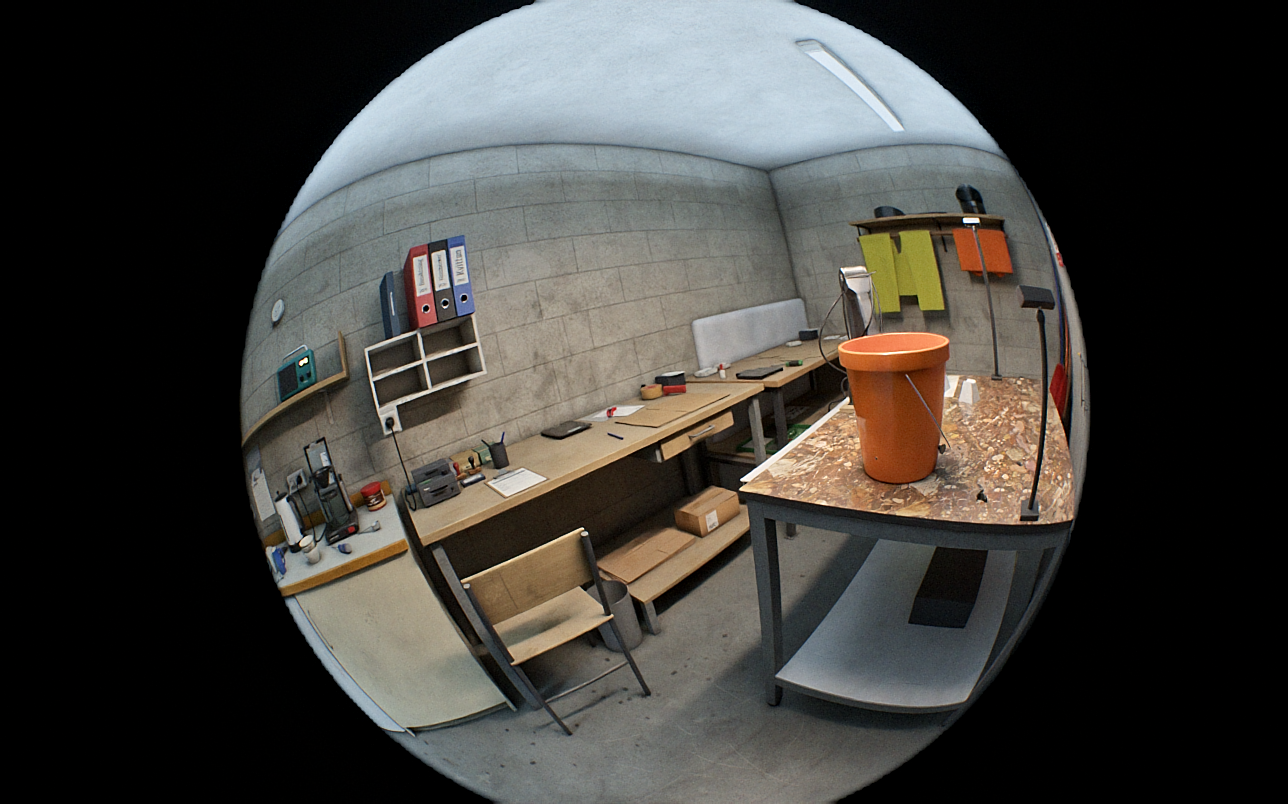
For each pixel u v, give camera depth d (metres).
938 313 2.448
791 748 0.864
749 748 0.925
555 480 1.285
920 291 2.258
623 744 1.036
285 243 0.795
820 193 2.830
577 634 1.154
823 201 2.842
